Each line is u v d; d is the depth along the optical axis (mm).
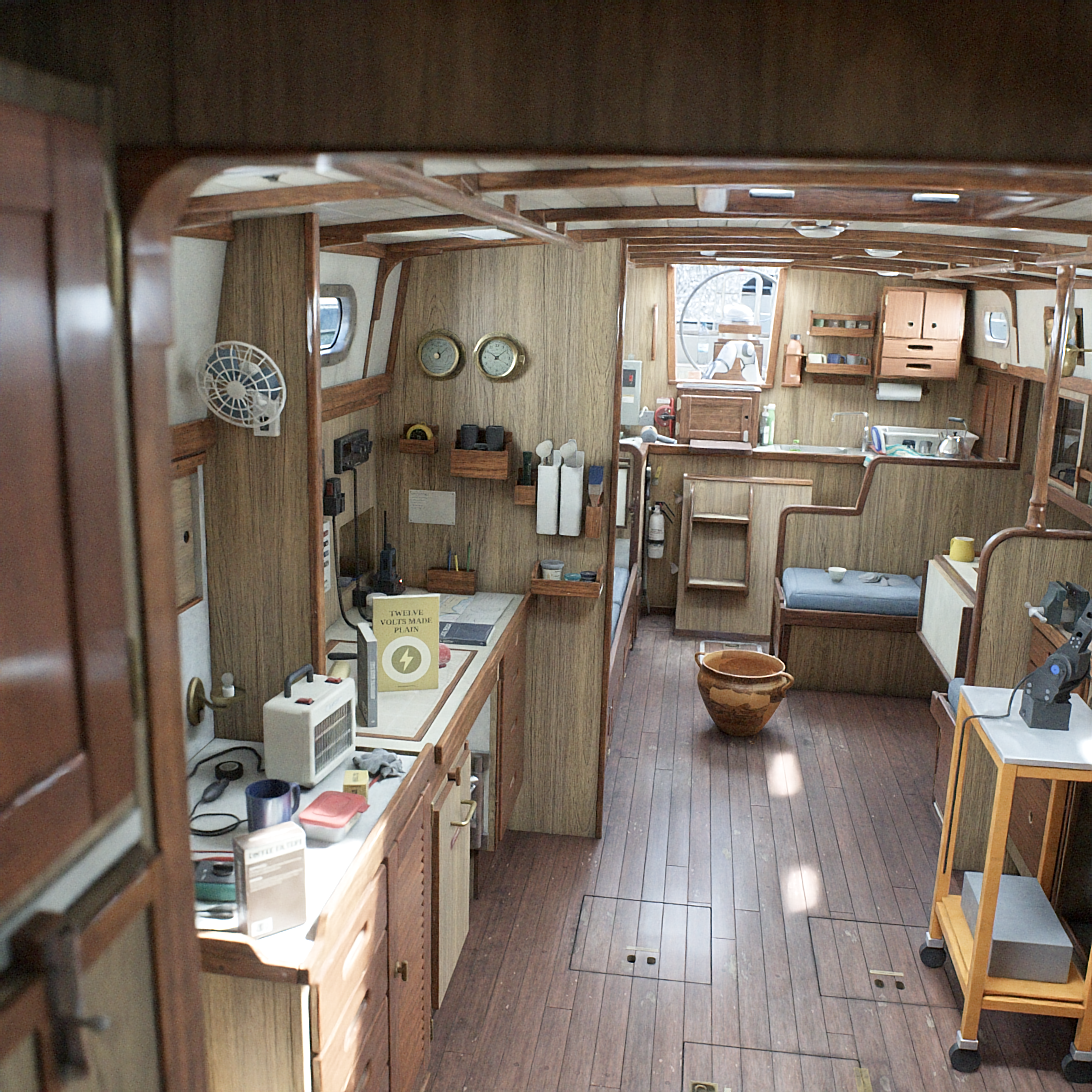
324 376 2806
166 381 717
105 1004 656
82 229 584
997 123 571
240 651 2250
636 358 6227
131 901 671
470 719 2695
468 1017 2685
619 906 3201
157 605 715
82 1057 601
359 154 620
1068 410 4955
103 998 654
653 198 2062
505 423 3348
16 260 538
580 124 601
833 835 3659
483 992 2784
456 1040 2599
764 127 588
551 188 1585
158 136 636
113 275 615
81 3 626
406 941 2100
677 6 581
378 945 1894
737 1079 2490
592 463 3336
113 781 653
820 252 3810
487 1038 2610
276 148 625
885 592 4853
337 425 3037
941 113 574
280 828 1610
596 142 602
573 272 3220
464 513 3429
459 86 606
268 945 1578
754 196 2060
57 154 556
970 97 570
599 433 3313
